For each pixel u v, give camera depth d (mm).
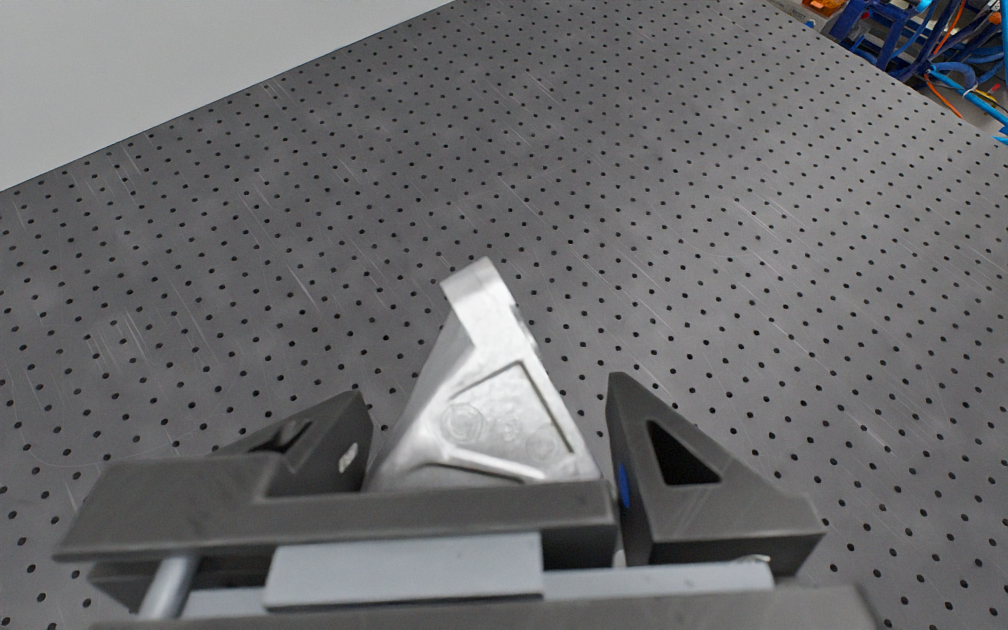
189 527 78
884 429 469
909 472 451
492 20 738
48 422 443
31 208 550
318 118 630
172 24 549
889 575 411
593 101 664
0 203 551
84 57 520
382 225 557
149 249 531
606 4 767
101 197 560
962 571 414
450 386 119
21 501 412
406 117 637
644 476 105
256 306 504
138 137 604
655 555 99
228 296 508
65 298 500
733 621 62
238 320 496
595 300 522
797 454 455
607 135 636
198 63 594
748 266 550
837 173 620
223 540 76
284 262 529
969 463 457
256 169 590
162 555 78
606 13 757
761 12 773
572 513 74
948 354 508
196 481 84
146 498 82
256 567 82
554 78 683
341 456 116
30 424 441
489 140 627
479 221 564
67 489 418
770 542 96
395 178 589
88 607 380
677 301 525
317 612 67
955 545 424
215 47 593
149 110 596
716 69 705
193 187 572
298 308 505
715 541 95
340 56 687
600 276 536
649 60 709
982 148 650
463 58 695
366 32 703
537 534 75
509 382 120
